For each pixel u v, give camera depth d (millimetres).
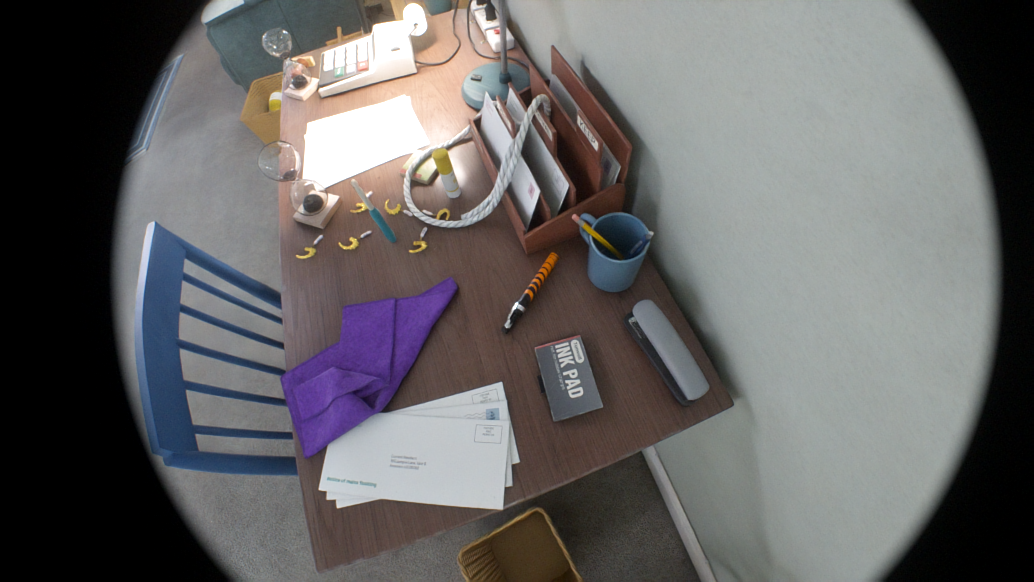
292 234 648
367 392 507
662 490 1075
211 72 2219
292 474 583
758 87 318
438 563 1021
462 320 570
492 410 505
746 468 572
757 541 606
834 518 393
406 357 533
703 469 751
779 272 375
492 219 656
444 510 452
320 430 488
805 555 470
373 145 742
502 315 572
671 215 545
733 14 311
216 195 1683
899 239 242
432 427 493
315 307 582
